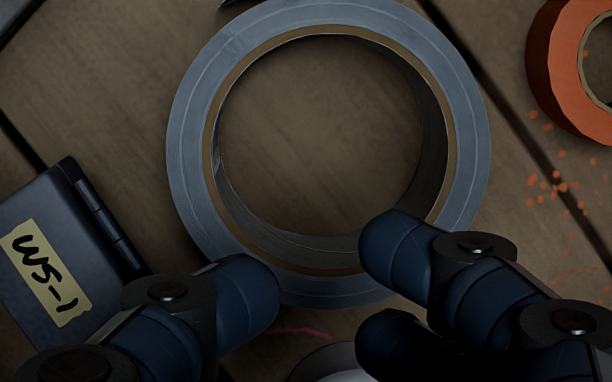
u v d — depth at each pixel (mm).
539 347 114
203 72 269
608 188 329
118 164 320
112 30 310
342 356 320
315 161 322
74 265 283
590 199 329
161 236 326
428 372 155
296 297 284
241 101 317
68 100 314
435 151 297
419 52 270
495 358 126
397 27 268
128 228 325
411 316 180
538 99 316
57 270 283
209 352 154
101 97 314
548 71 291
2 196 320
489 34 315
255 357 337
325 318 334
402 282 157
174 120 272
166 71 313
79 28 309
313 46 314
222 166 321
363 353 172
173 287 156
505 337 125
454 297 141
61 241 281
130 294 154
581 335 115
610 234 332
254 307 164
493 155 324
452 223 281
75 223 280
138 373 127
